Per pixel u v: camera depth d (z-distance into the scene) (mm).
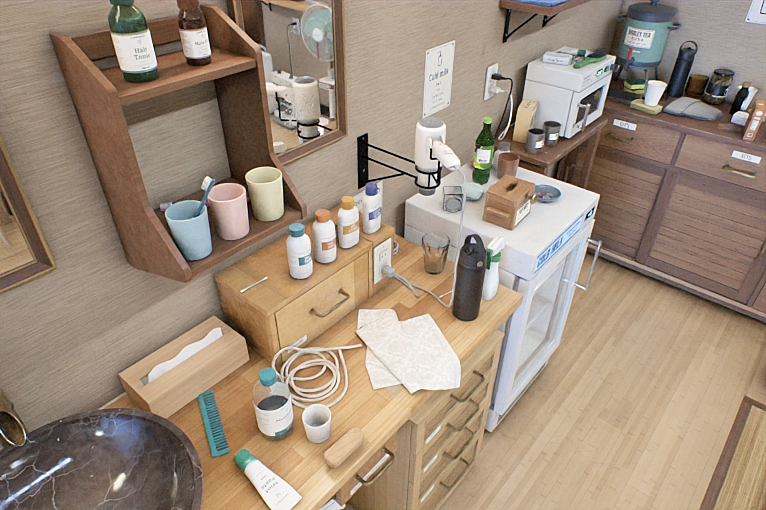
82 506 994
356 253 1380
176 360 1211
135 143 1029
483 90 1959
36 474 989
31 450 991
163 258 968
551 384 2251
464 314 1433
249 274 1307
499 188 1613
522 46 2054
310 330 1358
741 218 2351
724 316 2594
